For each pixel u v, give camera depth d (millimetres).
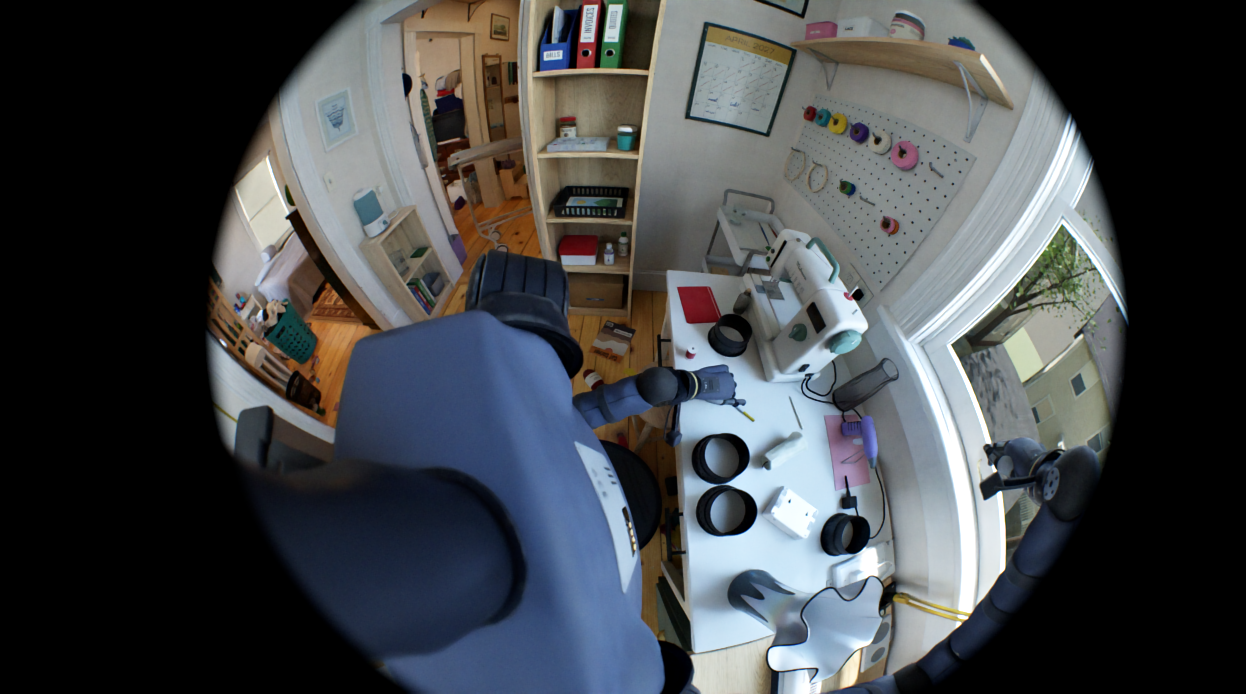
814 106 770
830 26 364
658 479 1121
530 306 195
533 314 192
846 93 588
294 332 695
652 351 1568
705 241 1559
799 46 545
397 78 433
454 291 1617
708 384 500
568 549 77
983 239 277
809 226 990
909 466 454
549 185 1010
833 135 715
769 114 899
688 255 1648
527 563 65
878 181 569
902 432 510
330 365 962
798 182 1002
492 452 92
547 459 107
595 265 1358
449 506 52
